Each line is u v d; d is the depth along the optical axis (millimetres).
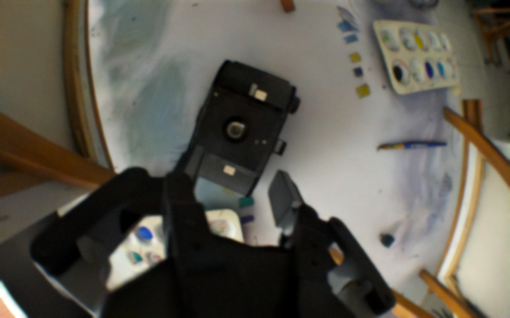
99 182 136
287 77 213
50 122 113
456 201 207
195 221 56
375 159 219
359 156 221
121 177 67
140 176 72
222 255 54
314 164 229
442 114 187
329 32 194
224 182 205
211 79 222
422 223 226
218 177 202
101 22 216
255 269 53
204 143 180
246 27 205
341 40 194
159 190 76
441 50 152
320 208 239
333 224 84
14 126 51
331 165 227
